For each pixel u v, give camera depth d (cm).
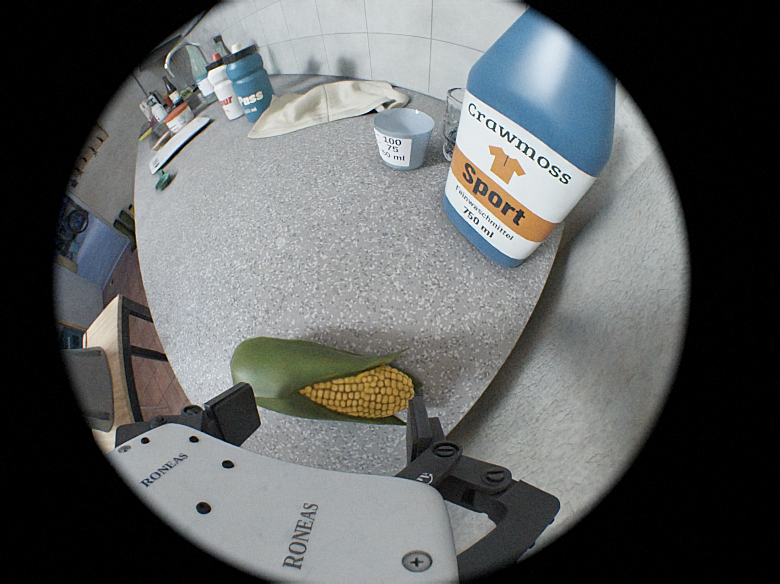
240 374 13.6
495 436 19.6
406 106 32.6
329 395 13.0
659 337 5.7
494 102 9.1
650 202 9.9
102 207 103.8
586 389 11.4
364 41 28.4
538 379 20.7
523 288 20.2
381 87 32.2
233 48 18.5
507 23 11.5
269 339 16.1
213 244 24.7
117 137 80.3
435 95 33.7
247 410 10.3
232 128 36.6
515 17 9.9
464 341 19.0
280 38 34.4
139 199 34.2
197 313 21.6
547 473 8.4
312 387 13.1
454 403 17.2
